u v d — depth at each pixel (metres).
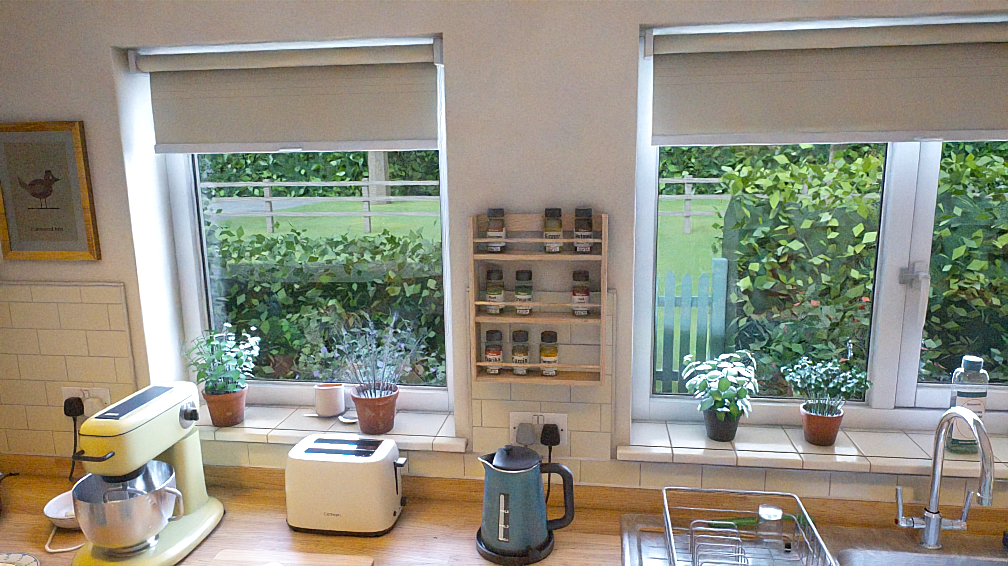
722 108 1.601
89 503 1.416
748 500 1.668
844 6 1.449
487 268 1.671
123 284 1.818
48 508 1.681
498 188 1.630
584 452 1.717
